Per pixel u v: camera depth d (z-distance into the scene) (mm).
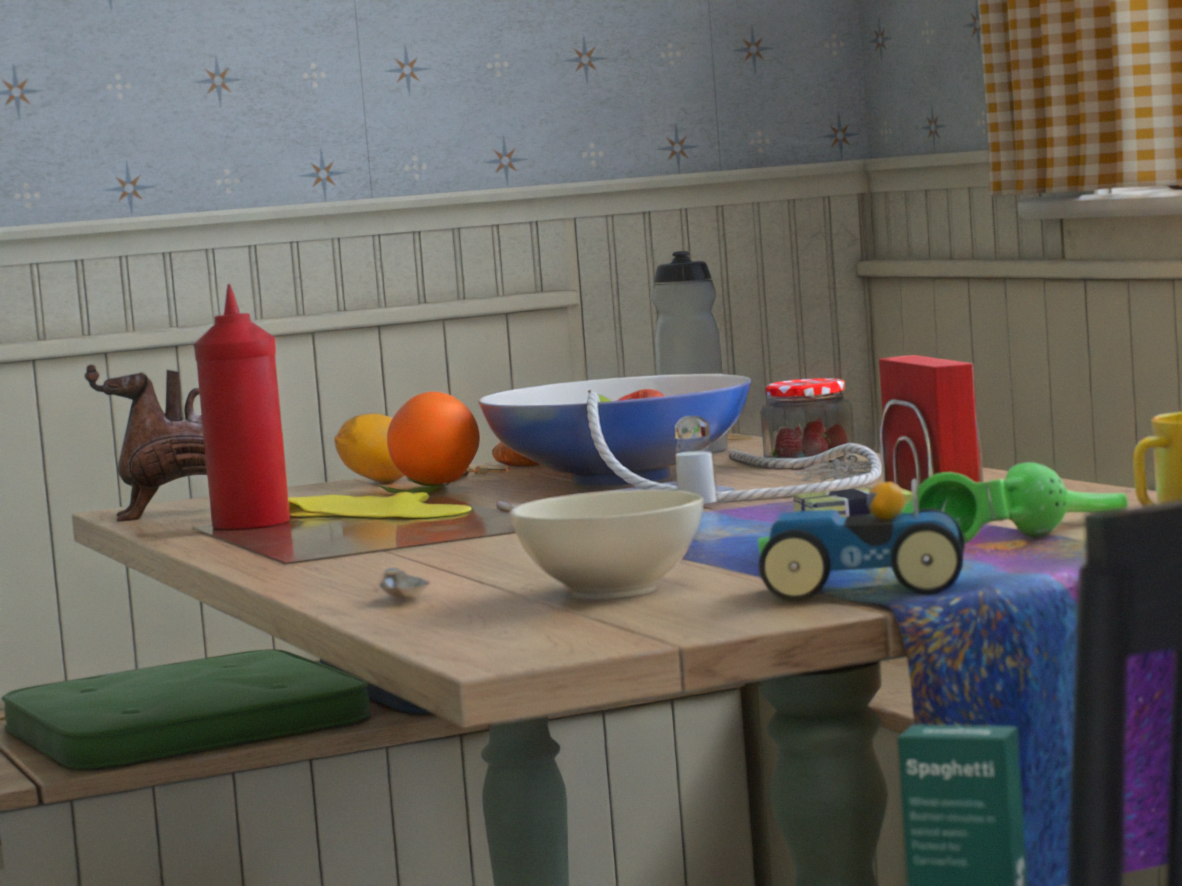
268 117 3356
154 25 3289
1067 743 1838
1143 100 2886
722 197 3617
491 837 2720
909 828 1641
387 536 2383
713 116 3611
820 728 2034
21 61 3226
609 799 3104
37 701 3055
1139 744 1861
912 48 3567
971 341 3480
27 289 3243
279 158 3366
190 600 3340
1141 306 3111
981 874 1625
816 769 2041
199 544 2447
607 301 3561
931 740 1627
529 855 2702
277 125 3361
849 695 2028
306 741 2931
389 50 3415
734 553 2121
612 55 3543
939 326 3550
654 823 3126
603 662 1709
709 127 3609
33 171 3241
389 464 2812
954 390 2287
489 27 3469
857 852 2055
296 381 3377
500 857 2714
